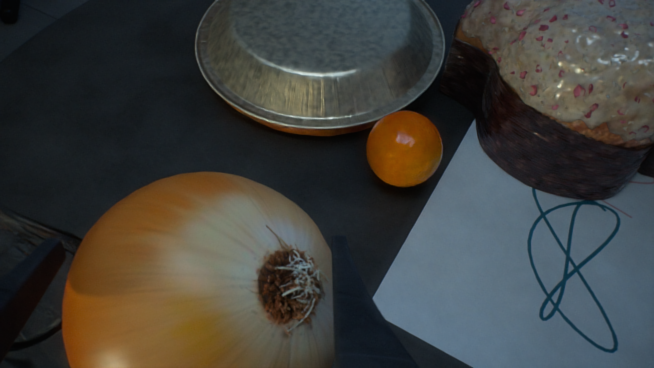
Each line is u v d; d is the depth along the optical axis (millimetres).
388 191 439
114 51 534
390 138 398
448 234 415
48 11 1741
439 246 409
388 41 473
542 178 430
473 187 442
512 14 416
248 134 473
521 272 397
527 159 428
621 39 360
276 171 449
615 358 360
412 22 492
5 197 429
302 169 451
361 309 114
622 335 370
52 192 433
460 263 400
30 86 503
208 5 580
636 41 355
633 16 368
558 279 394
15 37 1664
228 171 448
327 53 462
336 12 496
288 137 471
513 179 447
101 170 447
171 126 477
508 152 437
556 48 374
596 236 416
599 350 363
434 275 394
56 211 422
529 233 417
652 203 435
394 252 406
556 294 387
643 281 394
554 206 432
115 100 494
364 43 471
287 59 457
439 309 379
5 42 1650
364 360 101
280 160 456
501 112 427
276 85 455
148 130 473
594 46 361
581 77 367
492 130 444
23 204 426
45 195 431
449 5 586
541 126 403
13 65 520
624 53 355
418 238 412
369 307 115
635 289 390
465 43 452
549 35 380
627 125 368
